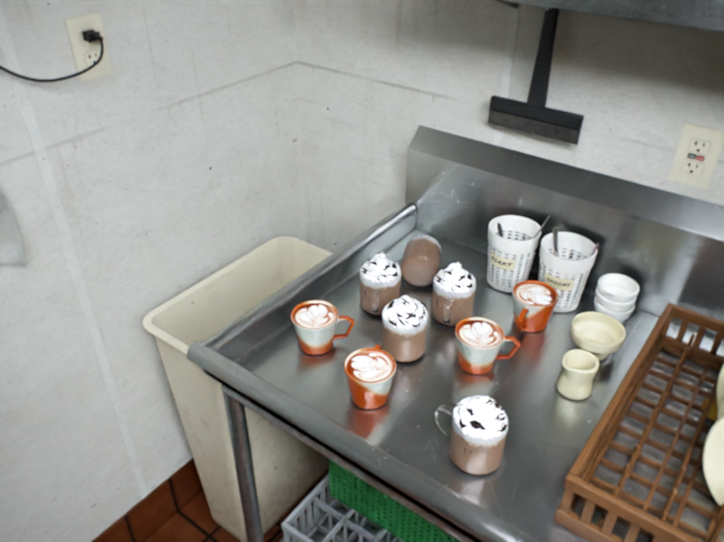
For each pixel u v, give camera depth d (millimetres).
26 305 1292
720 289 1220
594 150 1300
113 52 1255
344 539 1583
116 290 1463
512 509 944
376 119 1608
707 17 819
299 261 1792
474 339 1156
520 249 1319
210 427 1550
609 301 1268
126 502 1740
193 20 1379
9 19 1081
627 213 1265
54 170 1240
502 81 1352
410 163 1542
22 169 1189
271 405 1040
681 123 1176
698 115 1152
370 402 1096
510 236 1423
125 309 1504
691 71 1127
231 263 1679
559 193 1336
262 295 1795
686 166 1199
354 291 1399
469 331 1175
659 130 1205
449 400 1128
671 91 1162
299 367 1198
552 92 1298
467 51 1372
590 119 1276
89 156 1291
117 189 1371
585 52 1223
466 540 934
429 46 1422
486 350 1135
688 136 1174
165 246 1537
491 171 1416
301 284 1309
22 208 1215
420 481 902
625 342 1258
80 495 1593
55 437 1467
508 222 1405
